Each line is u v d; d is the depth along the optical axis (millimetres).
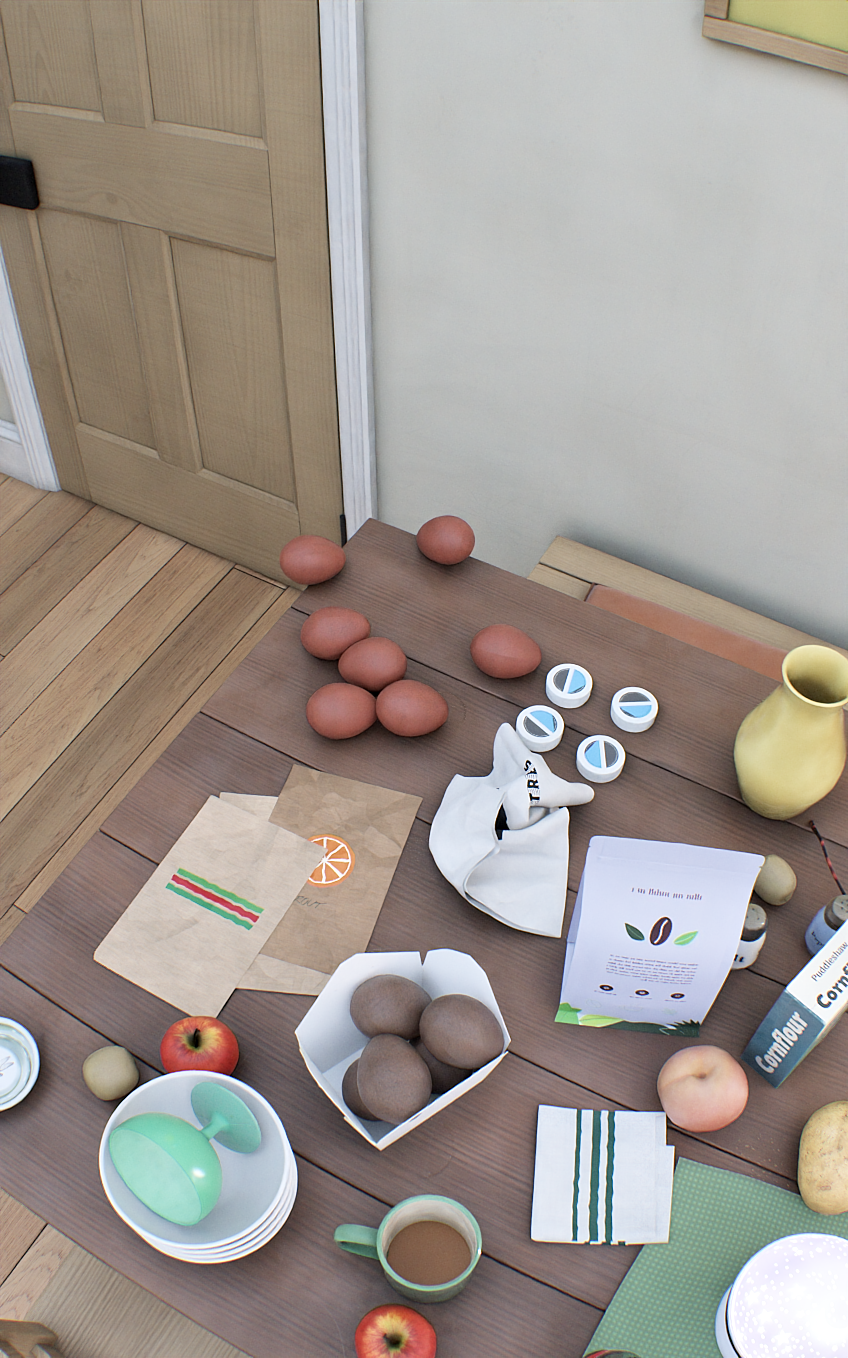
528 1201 900
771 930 1071
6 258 2145
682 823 1155
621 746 1198
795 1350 694
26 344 2309
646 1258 858
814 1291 708
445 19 1351
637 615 1709
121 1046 992
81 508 2594
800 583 1708
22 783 2086
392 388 1876
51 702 2215
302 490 2176
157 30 1588
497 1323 826
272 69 1536
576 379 1671
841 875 1109
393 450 1976
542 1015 1018
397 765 1204
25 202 1962
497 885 1096
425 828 1153
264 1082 973
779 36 1132
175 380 2144
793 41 1127
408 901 1098
